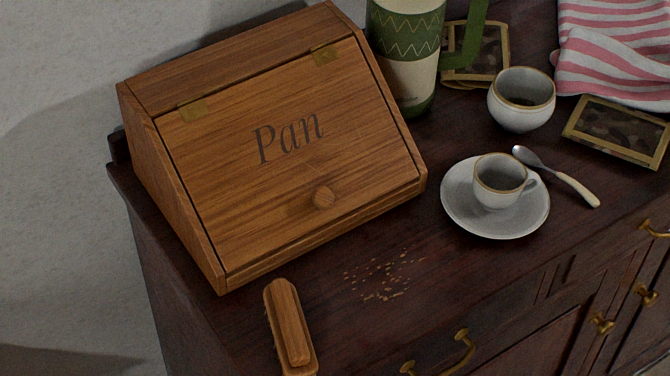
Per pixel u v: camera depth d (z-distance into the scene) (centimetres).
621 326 152.9
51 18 98.7
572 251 108.9
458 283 104.3
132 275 137.8
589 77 123.4
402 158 108.7
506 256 107.0
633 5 137.3
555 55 129.2
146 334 150.7
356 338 99.3
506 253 107.3
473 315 109.1
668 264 144.8
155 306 137.9
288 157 103.7
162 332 142.9
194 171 99.7
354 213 106.7
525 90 122.7
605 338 152.8
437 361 113.7
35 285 126.6
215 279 99.7
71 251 126.1
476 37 115.6
